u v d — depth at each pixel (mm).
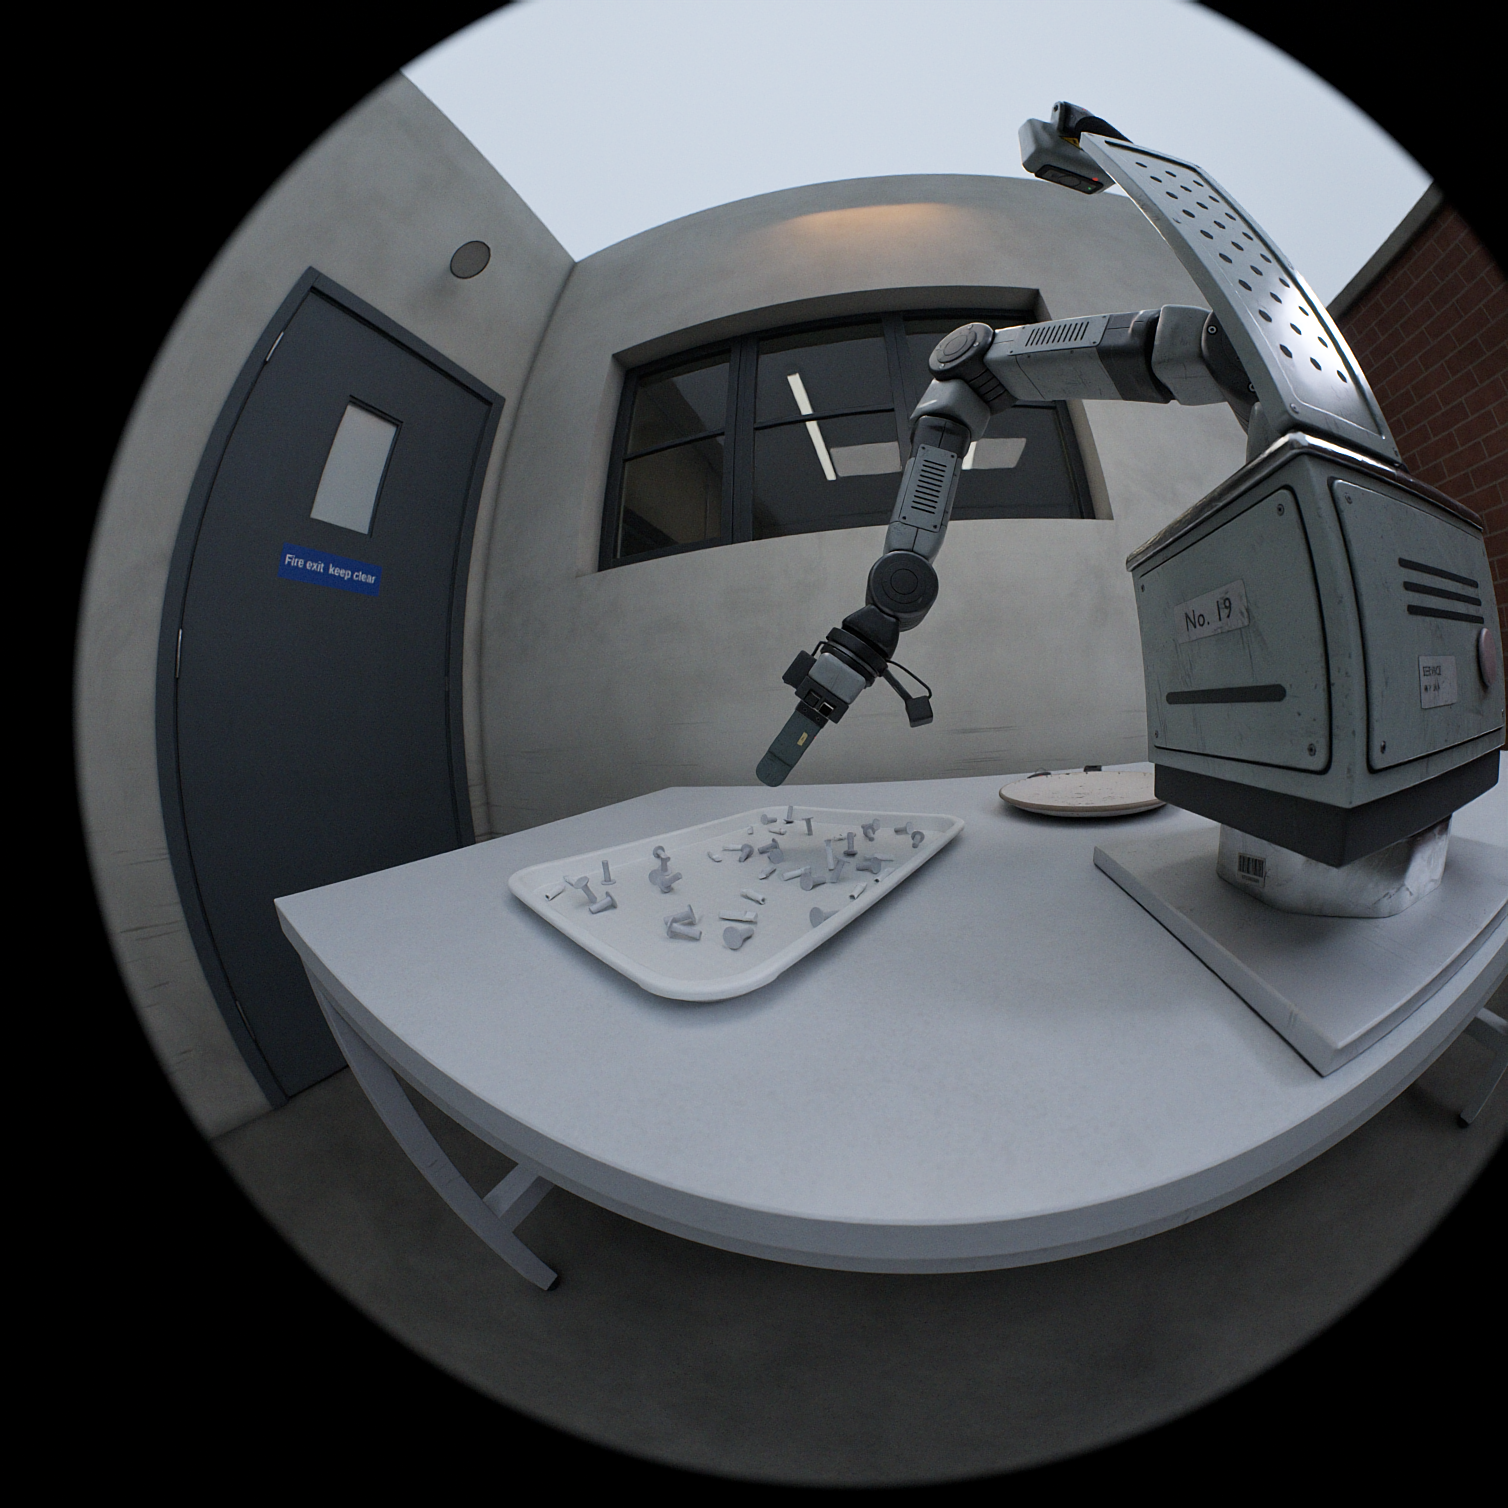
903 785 904
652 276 1180
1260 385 114
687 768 1117
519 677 1196
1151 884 257
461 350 862
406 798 884
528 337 1167
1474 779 86
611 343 1187
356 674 729
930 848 406
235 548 281
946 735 1040
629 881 378
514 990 180
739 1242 90
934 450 455
